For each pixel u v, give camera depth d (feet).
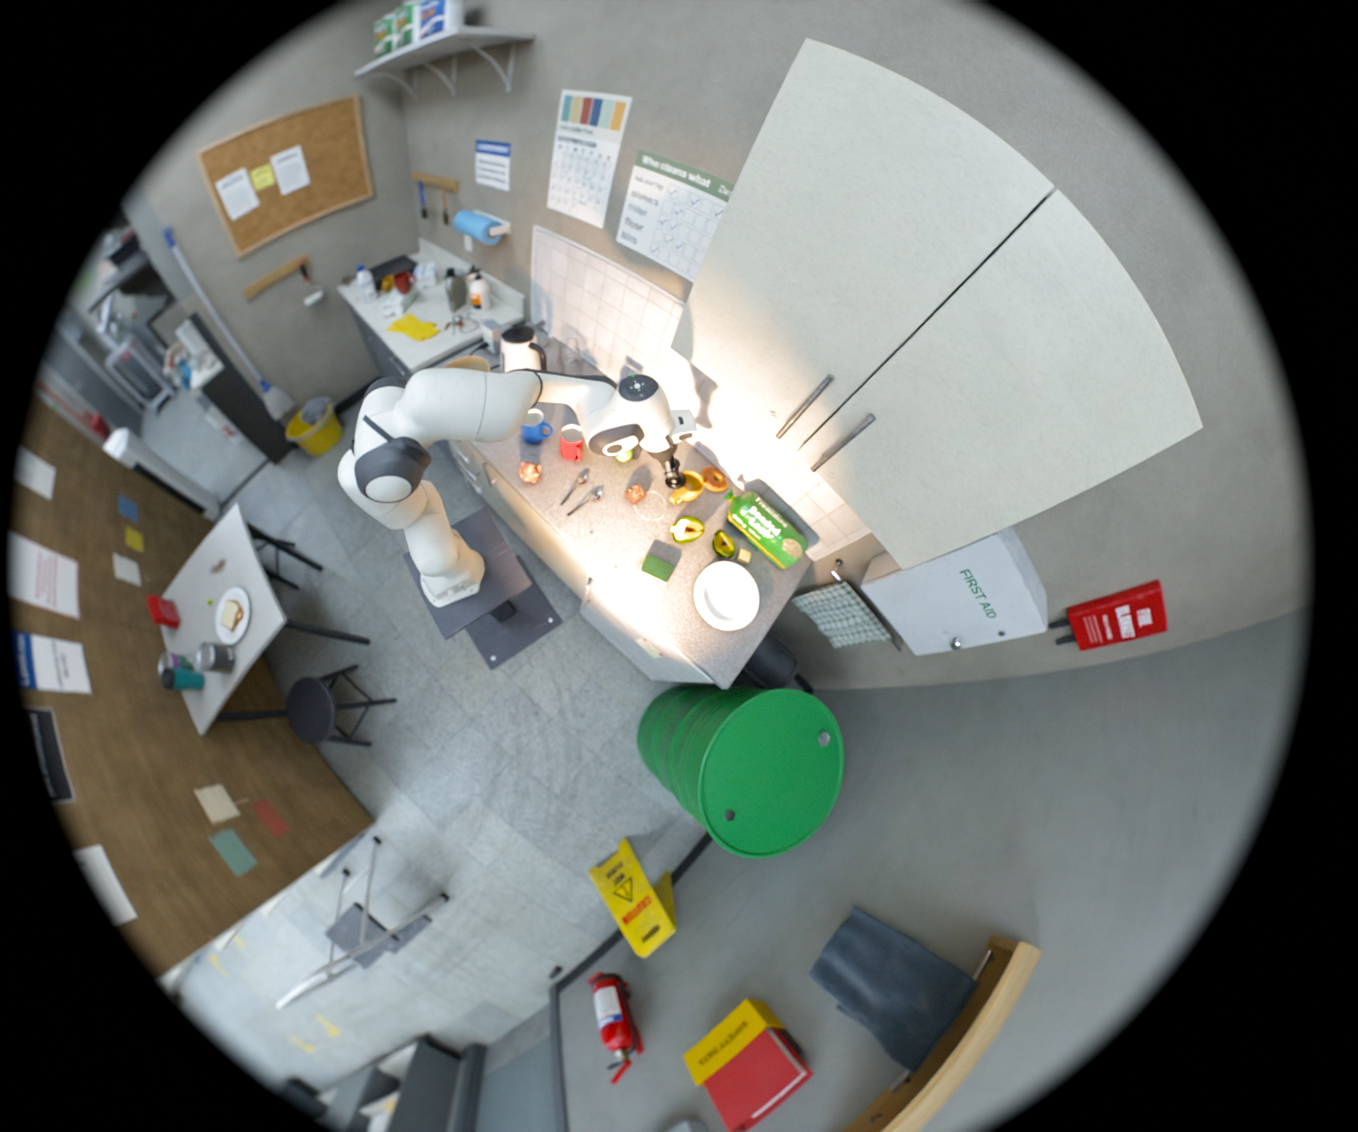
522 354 3.048
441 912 3.265
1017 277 0.570
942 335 0.978
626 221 2.172
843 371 1.452
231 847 1.007
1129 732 0.963
